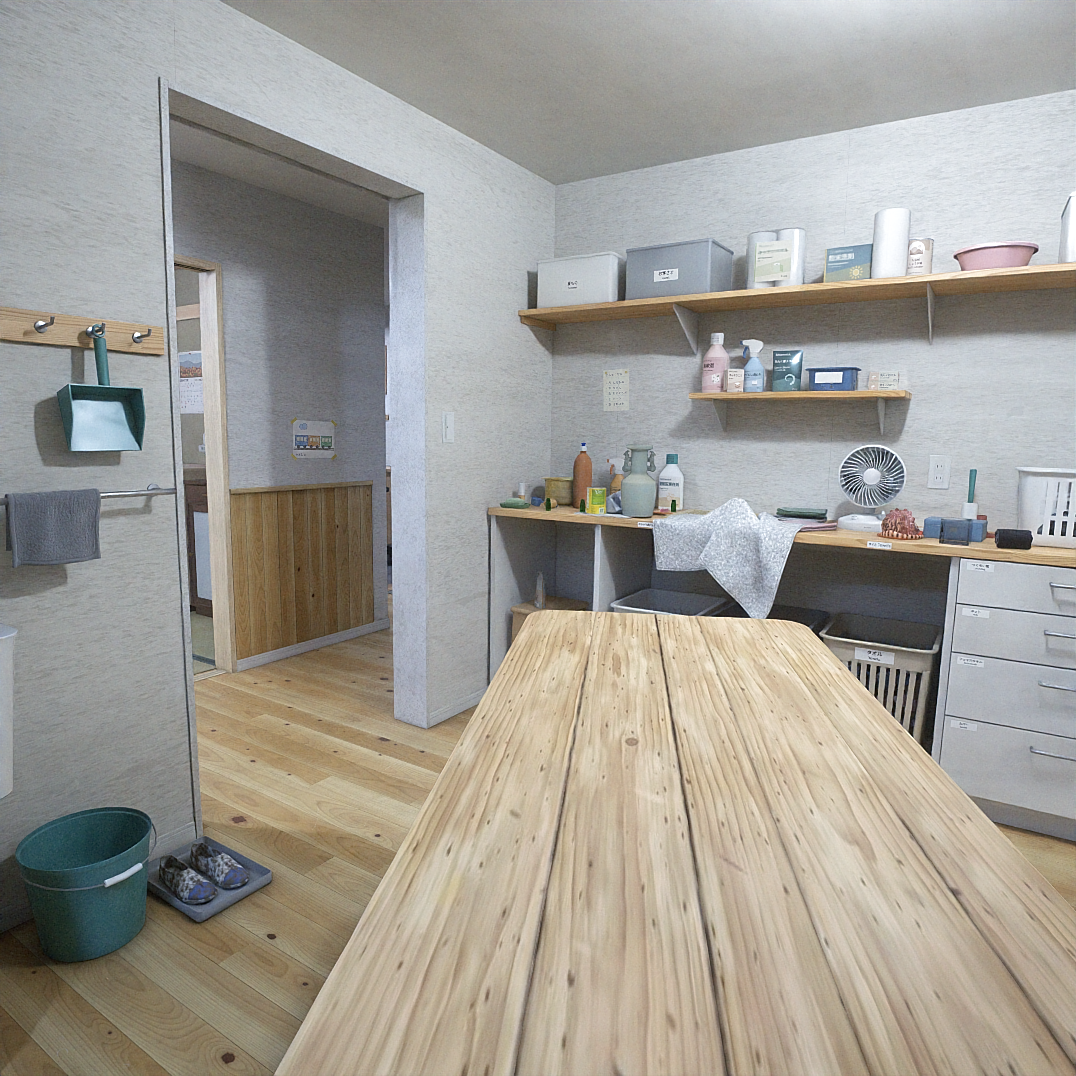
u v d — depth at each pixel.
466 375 2.896
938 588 2.639
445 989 0.504
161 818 1.962
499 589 3.142
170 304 1.853
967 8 1.856
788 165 2.760
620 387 3.241
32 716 1.668
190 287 4.878
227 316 3.298
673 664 1.247
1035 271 2.145
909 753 0.900
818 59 2.144
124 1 1.690
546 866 0.654
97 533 1.676
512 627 3.165
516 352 3.169
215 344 3.276
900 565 2.701
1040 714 2.067
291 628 3.754
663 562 2.656
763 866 0.658
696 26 1.987
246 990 1.494
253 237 3.371
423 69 2.255
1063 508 2.120
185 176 3.068
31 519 1.555
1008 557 2.070
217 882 1.838
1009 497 2.489
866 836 0.709
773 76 2.256
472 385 2.934
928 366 2.580
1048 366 2.387
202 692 3.216
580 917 0.584
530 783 0.811
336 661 3.694
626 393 3.229
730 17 1.938
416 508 2.772
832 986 0.511
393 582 2.888
